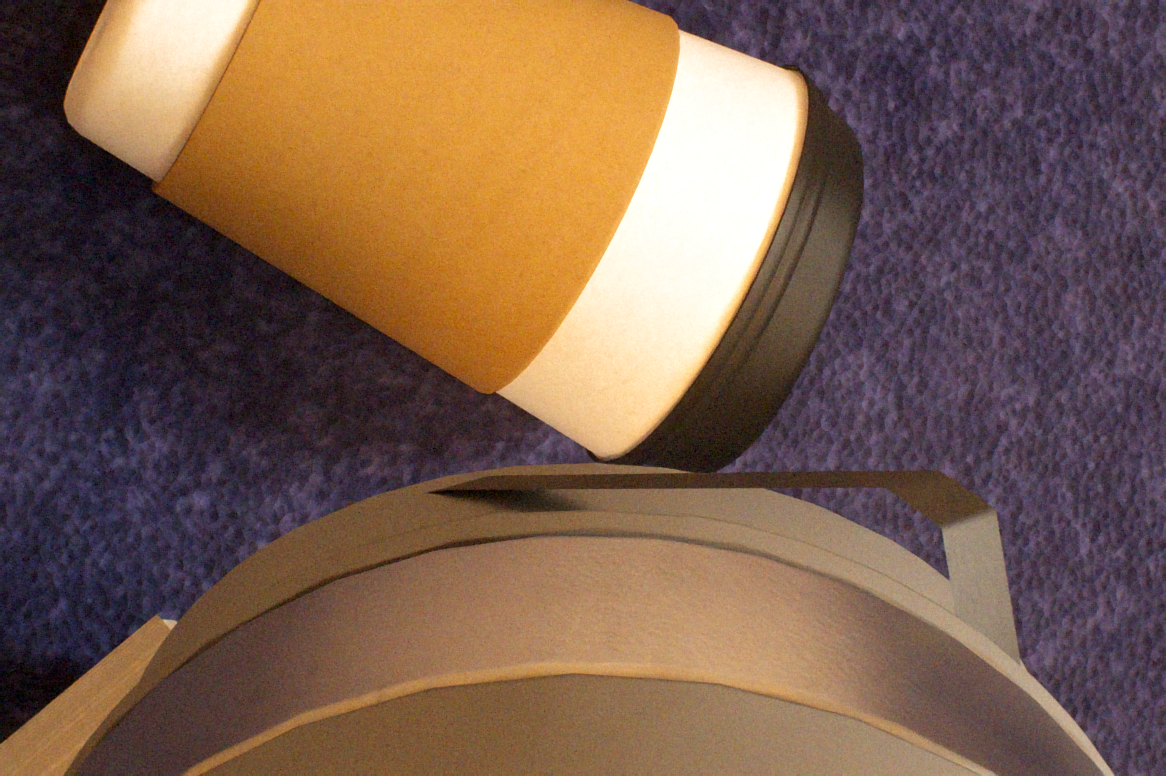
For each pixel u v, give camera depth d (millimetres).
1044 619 450
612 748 125
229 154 350
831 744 129
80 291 391
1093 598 453
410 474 411
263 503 404
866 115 430
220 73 346
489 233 352
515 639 138
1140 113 445
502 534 153
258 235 361
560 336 360
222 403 400
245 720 138
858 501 437
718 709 130
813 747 128
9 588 391
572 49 356
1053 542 449
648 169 354
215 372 399
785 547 155
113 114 352
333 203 352
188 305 397
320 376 404
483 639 138
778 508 198
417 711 131
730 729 128
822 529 197
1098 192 445
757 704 131
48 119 387
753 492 201
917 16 431
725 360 358
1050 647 451
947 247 437
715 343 357
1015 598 448
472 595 144
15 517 391
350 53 346
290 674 142
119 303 393
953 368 440
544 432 417
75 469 394
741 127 361
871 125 430
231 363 400
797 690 134
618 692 131
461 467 413
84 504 395
